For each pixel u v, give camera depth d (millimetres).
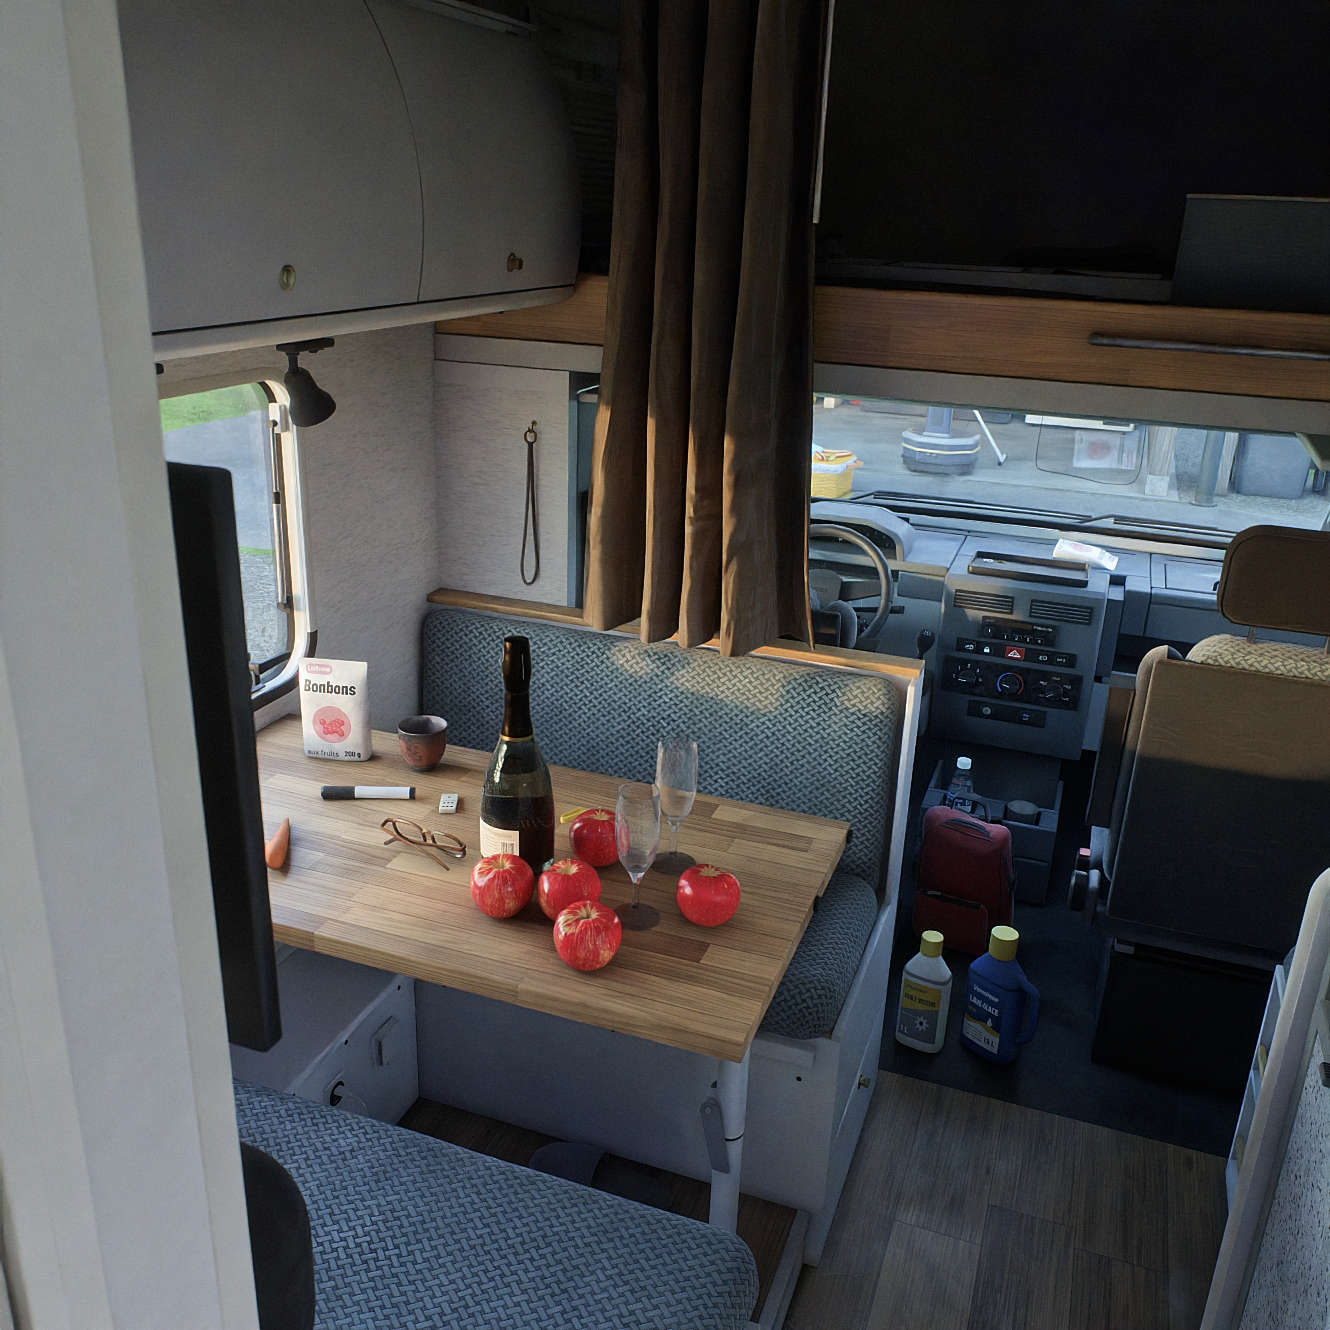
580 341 2245
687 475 2052
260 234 1385
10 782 398
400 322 1731
